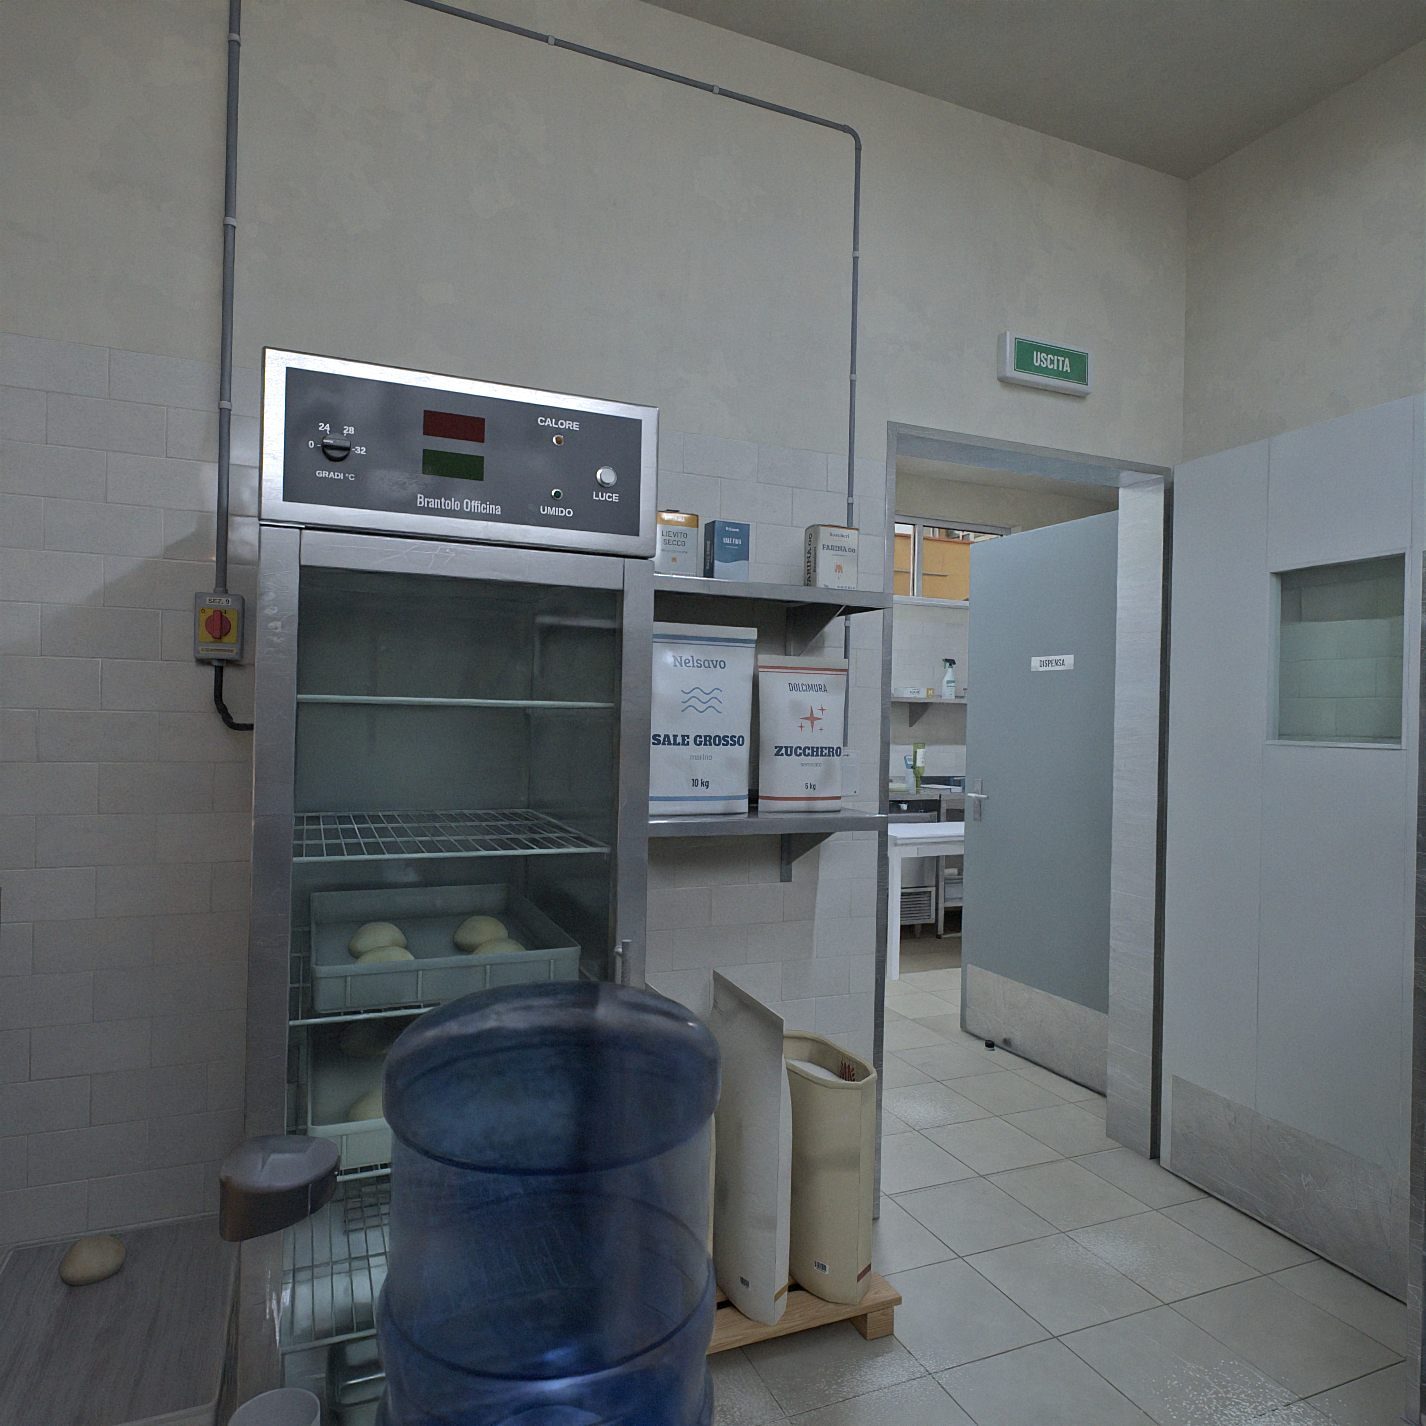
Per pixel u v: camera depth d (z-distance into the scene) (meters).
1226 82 2.541
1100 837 3.486
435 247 2.116
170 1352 1.515
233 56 1.925
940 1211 2.616
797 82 2.464
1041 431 2.781
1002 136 2.721
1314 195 2.619
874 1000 2.569
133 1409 1.390
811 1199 2.084
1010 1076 3.627
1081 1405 1.883
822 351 2.497
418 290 2.102
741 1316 2.011
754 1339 1.956
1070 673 3.634
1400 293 2.405
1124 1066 3.053
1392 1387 1.954
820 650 2.499
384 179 2.073
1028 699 3.832
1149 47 2.416
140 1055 1.903
